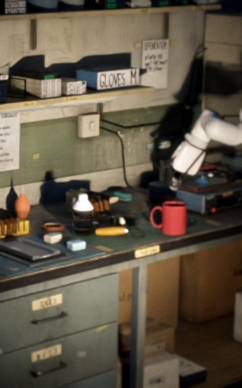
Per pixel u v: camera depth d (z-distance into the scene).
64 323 3.471
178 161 3.870
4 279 3.203
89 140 4.240
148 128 4.435
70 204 3.950
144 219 3.893
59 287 3.441
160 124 4.476
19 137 4.011
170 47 4.447
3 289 3.198
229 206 4.041
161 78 4.433
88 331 3.544
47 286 3.349
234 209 4.045
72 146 4.189
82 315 3.516
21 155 4.036
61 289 3.442
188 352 4.293
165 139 4.481
